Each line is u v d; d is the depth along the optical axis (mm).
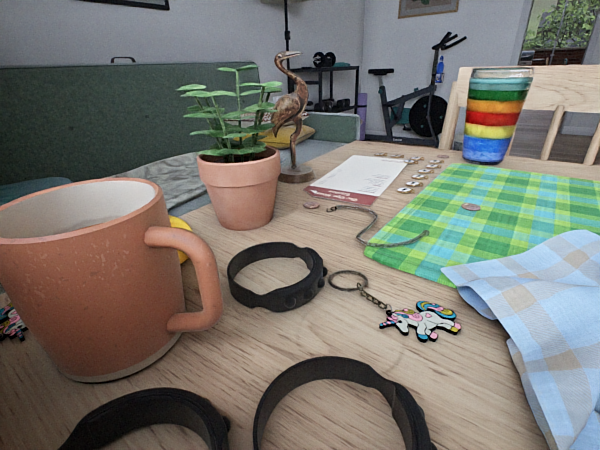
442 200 375
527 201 363
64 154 1377
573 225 308
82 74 1388
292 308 219
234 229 331
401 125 3870
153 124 1676
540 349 164
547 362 153
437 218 333
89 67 1415
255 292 240
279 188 442
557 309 166
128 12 1660
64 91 1342
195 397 146
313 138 2215
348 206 369
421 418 134
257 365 181
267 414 151
